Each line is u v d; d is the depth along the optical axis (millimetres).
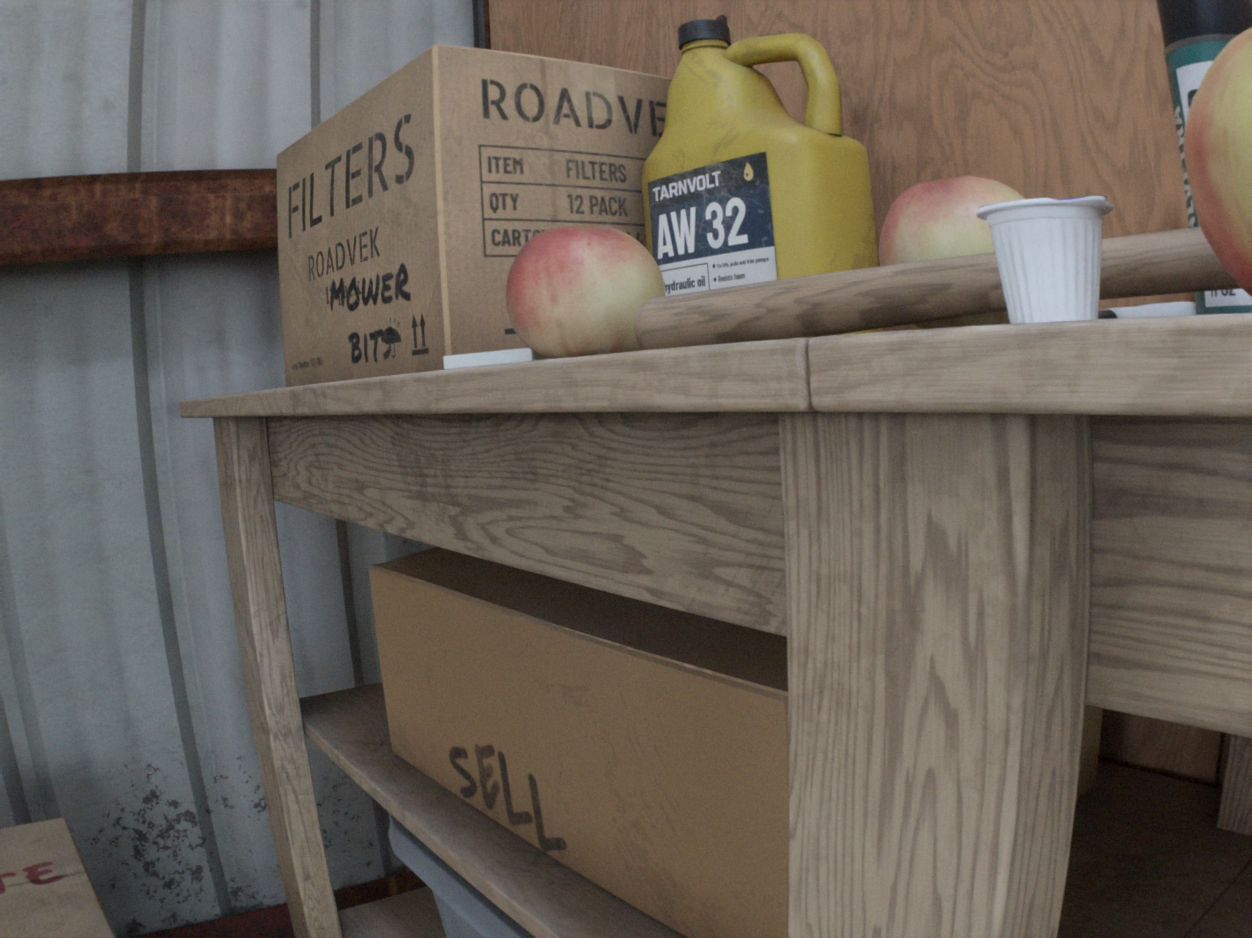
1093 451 246
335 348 886
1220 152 181
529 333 515
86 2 1278
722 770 493
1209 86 184
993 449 232
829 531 284
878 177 868
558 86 770
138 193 1351
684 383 285
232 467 925
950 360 206
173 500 1445
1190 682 224
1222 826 554
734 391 267
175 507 1448
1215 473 215
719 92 727
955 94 779
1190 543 223
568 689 605
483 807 730
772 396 255
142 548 1392
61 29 1257
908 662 262
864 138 874
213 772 1486
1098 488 246
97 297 1335
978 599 241
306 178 916
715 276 727
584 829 610
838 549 281
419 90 722
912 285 364
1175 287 306
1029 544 229
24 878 885
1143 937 455
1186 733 656
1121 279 316
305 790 966
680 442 400
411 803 763
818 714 294
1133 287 315
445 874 737
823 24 891
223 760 1482
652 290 508
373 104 787
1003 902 238
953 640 248
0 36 1204
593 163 792
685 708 513
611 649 565
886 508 265
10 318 1262
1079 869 549
